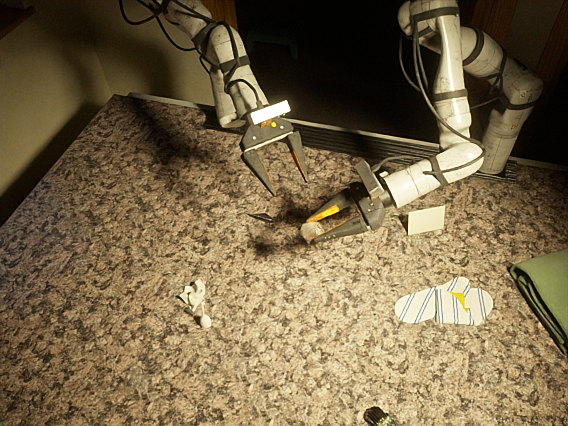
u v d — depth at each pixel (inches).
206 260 53.36
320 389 43.97
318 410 42.81
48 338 48.06
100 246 55.06
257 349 46.60
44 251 54.87
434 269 51.65
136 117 69.47
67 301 50.66
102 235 56.06
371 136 64.07
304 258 53.10
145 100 71.91
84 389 44.69
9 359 46.79
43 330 48.63
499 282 50.38
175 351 46.75
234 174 61.59
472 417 42.01
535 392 43.17
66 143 88.95
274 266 52.56
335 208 43.81
